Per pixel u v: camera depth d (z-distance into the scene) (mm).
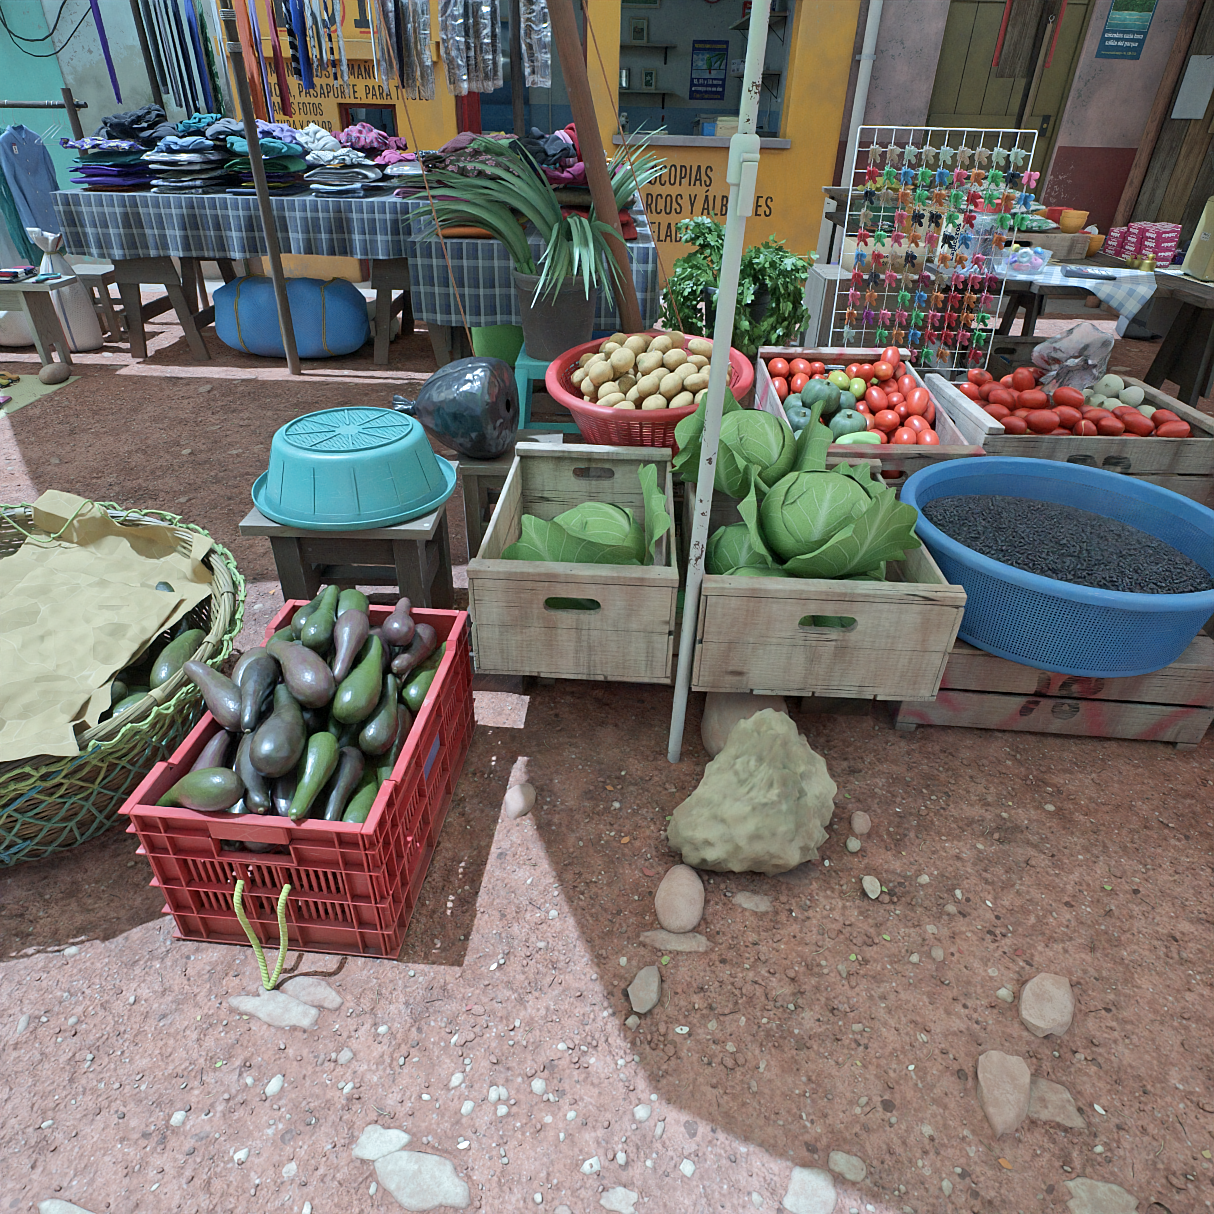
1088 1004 1193
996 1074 1083
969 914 1324
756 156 997
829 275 2437
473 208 2125
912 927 1300
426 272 2594
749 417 1657
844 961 1244
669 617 1424
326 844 1101
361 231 3545
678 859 1406
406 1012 1162
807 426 1705
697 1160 1007
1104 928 1306
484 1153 1009
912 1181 992
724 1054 1120
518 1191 975
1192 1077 1106
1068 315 5279
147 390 3541
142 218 3540
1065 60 5020
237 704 1229
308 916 1204
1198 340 2645
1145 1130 1048
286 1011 1152
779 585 1362
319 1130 1026
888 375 2252
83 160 3510
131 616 1528
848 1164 1003
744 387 1916
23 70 5040
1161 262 2640
